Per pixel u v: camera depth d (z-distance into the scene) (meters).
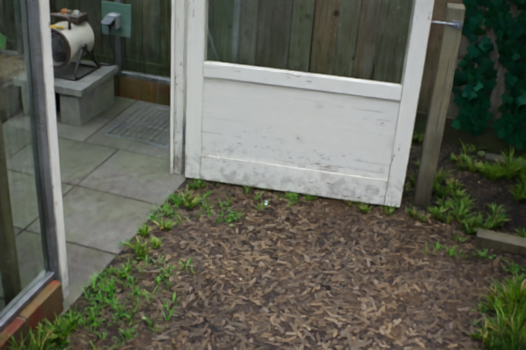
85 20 3.731
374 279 2.687
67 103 3.677
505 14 3.387
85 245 2.775
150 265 2.687
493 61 3.532
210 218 3.002
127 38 4.151
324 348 2.333
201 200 3.131
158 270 2.660
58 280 2.408
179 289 2.567
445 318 2.500
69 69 3.842
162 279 2.611
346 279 2.678
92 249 2.751
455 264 2.805
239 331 2.387
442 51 2.864
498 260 2.838
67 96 3.658
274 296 2.560
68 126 3.714
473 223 3.079
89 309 2.440
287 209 3.101
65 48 3.716
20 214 2.938
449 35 2.830
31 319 2.226
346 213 3.102
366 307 2.533
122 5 3.835
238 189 3.232
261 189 3.251
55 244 2.344
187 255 2.756
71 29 3.650
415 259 2.820
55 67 3.669
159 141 3.616
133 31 4.119
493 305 2.427
